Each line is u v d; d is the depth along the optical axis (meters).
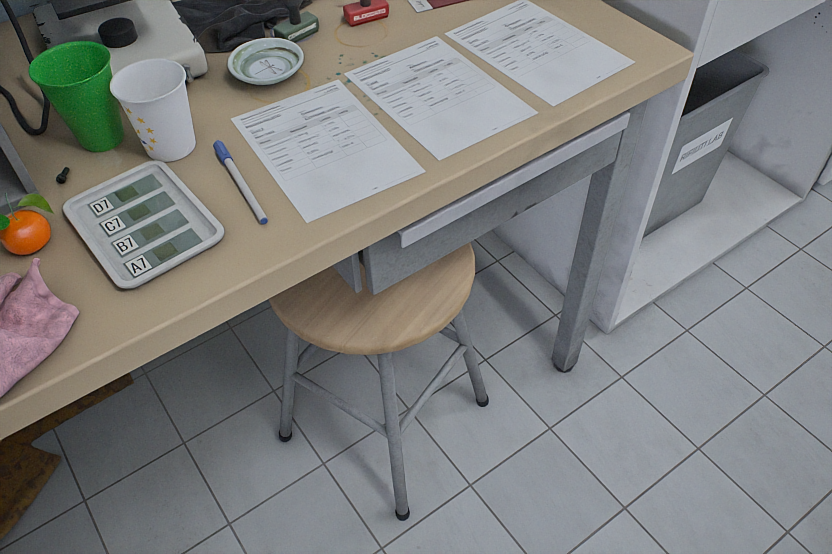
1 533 1.298
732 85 1.597
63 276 0.719
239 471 1.384
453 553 1.275
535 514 1.317
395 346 0.990
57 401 0.657
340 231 0.751
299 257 0.732
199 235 0.746
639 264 1.673
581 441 1.409
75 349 0.661
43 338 0.639
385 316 1.016
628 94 0.911
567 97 0.889
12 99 0.902
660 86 0.945
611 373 1.507
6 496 1.357
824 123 1.662
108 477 1.382
